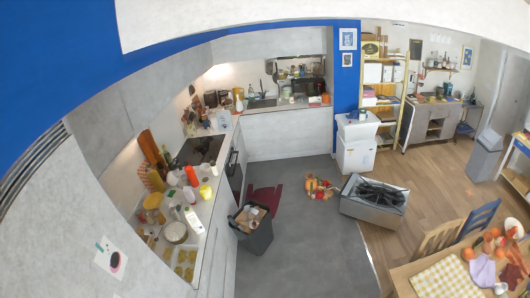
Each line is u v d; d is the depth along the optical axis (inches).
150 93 47.56
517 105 126.65
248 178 121.73
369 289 63.02
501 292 26.32
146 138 61.25
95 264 13.47
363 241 82.06
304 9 23.02
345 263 74.03
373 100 117.73
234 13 22.15
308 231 89.07
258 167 130.30
